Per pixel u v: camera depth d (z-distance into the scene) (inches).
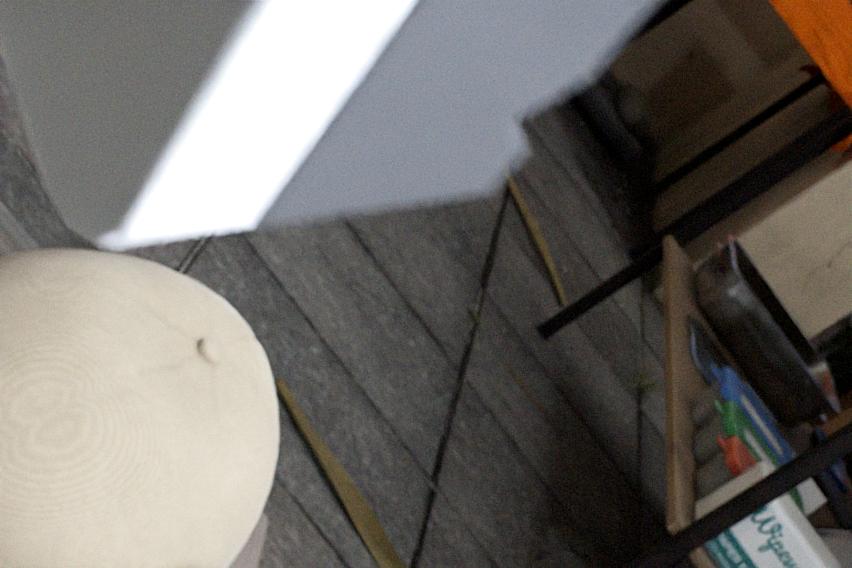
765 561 112.37
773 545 112.14
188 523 39.77
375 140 2.87
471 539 123.24
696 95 264.00
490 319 155.11
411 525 116.24
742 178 212.30
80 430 38.81
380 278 138.16
